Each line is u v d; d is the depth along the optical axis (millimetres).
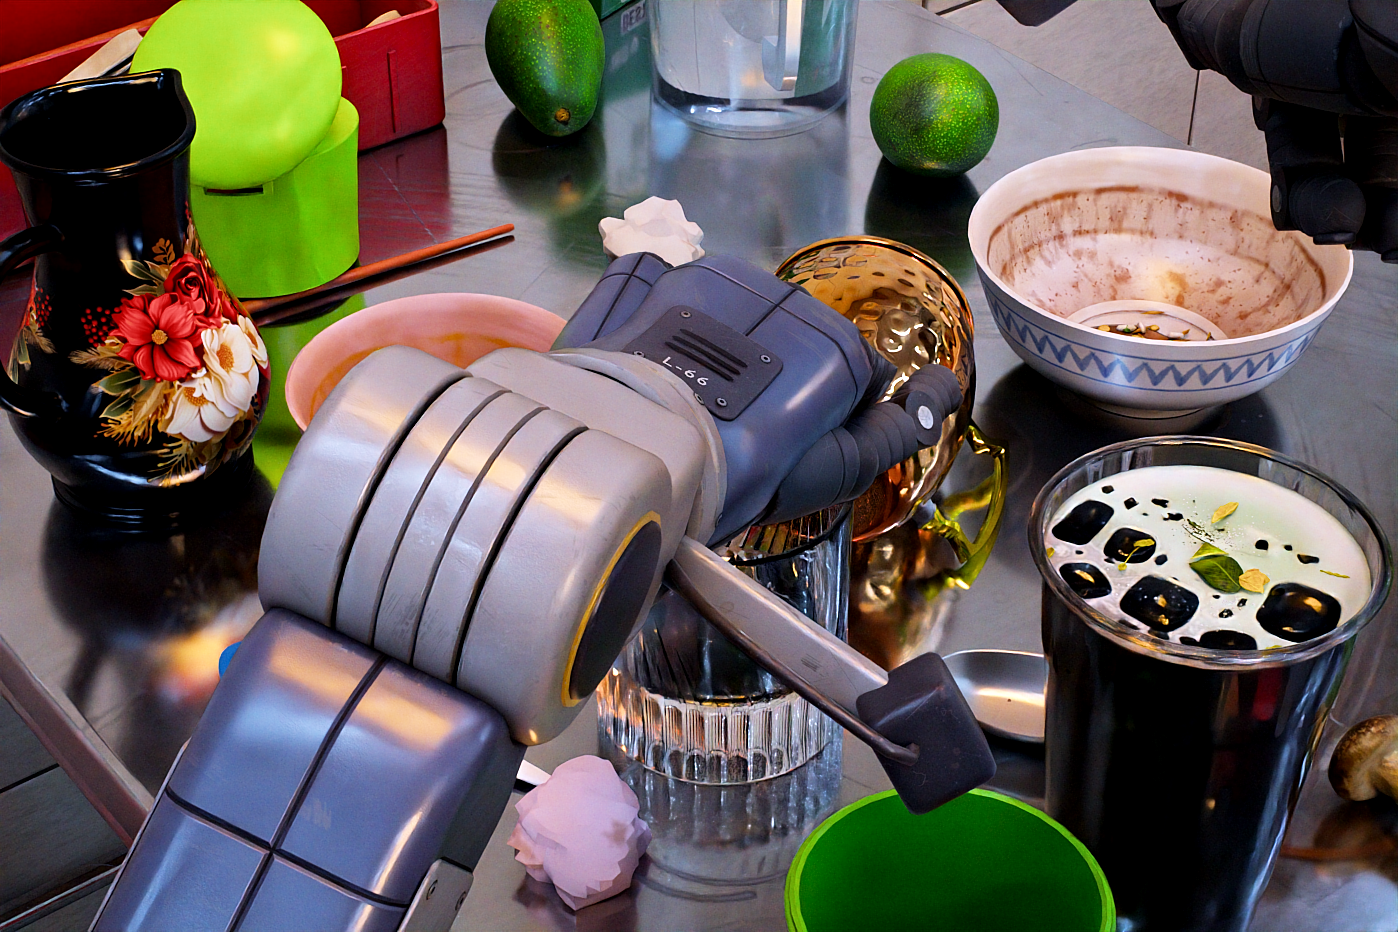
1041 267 999
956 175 1088
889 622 852
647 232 1019
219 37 968
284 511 472
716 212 1080
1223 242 1001
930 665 525
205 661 833
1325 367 984
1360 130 524
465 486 468
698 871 754
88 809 1535
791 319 645
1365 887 751
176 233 847
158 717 810
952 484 918
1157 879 677
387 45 1098
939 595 865
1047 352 917
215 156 963
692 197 1091
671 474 527
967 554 872
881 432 669
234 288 1005
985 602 862
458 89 1173
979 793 641
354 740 463
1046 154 1125
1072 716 660
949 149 1063
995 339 999
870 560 880
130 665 831
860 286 859
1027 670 819
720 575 545
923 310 860
